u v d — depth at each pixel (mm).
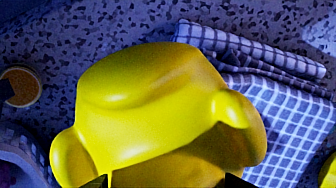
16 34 439
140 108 205
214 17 446
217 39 436
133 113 207
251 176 459
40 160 514
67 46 450
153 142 211
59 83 471
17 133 474
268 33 459
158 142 211
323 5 446
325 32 462
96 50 455
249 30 455
